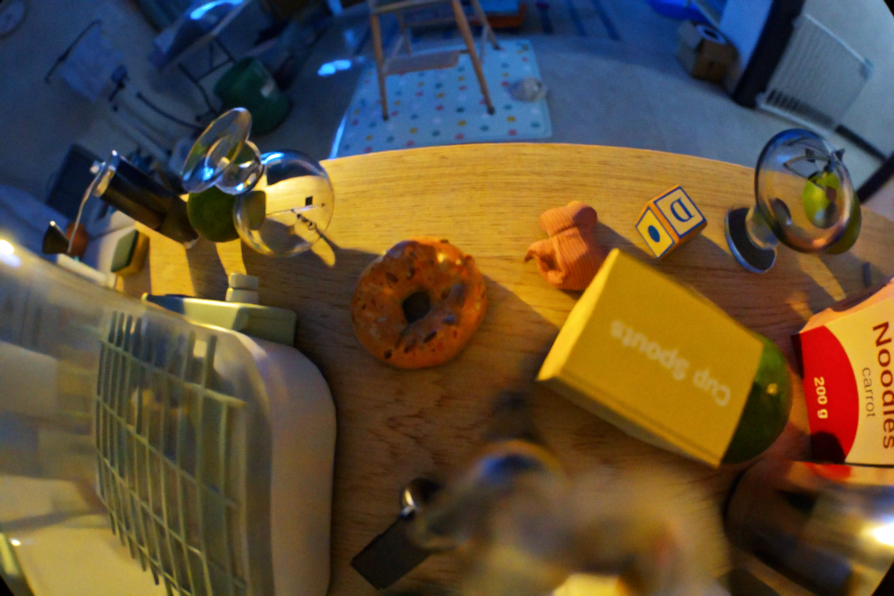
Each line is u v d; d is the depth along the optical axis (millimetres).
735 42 868
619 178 213
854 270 127
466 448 183
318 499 161
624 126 1170
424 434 191
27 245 412
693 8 1372
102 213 1023
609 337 93
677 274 184
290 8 2040
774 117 996
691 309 88
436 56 1081
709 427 75
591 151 225
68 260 274
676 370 84
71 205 912
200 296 273
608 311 95
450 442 187
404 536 119
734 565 103
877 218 116
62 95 637
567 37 1426
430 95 1447
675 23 1345
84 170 960
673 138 1103
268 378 145
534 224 217
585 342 94
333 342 223
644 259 192
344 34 1931
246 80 1326
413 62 1097
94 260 411
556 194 220
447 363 202
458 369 199
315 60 1876
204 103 1873
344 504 186
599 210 209
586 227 180
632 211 204
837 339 93
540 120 1260
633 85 1231
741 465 132
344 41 1882
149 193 221
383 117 1426
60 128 718
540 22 1509
